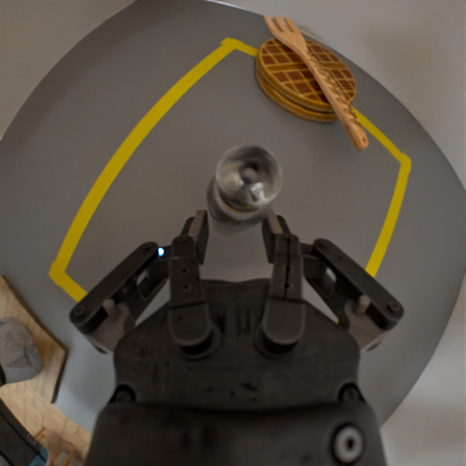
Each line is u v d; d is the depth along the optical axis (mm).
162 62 256
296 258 79
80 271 233
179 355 51
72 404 214
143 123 248
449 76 136
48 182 236
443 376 190
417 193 268
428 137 282
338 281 80
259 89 260
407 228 262
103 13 235
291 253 90
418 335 255
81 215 237
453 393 138
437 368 219
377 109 273
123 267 85
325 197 255
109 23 259
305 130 260
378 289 65
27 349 185
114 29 258
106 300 68
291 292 64
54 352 210
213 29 266
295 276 70
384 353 249
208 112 254
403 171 268
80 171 240
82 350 225
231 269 244
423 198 269
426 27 96
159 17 264
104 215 239
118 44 255
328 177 257
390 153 268
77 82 247
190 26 264
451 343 221
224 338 57
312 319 60
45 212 234
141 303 90
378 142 268
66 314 227
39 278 227
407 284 257
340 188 258
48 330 221
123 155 244
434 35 97
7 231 226
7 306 207
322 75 202
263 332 50
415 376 251
